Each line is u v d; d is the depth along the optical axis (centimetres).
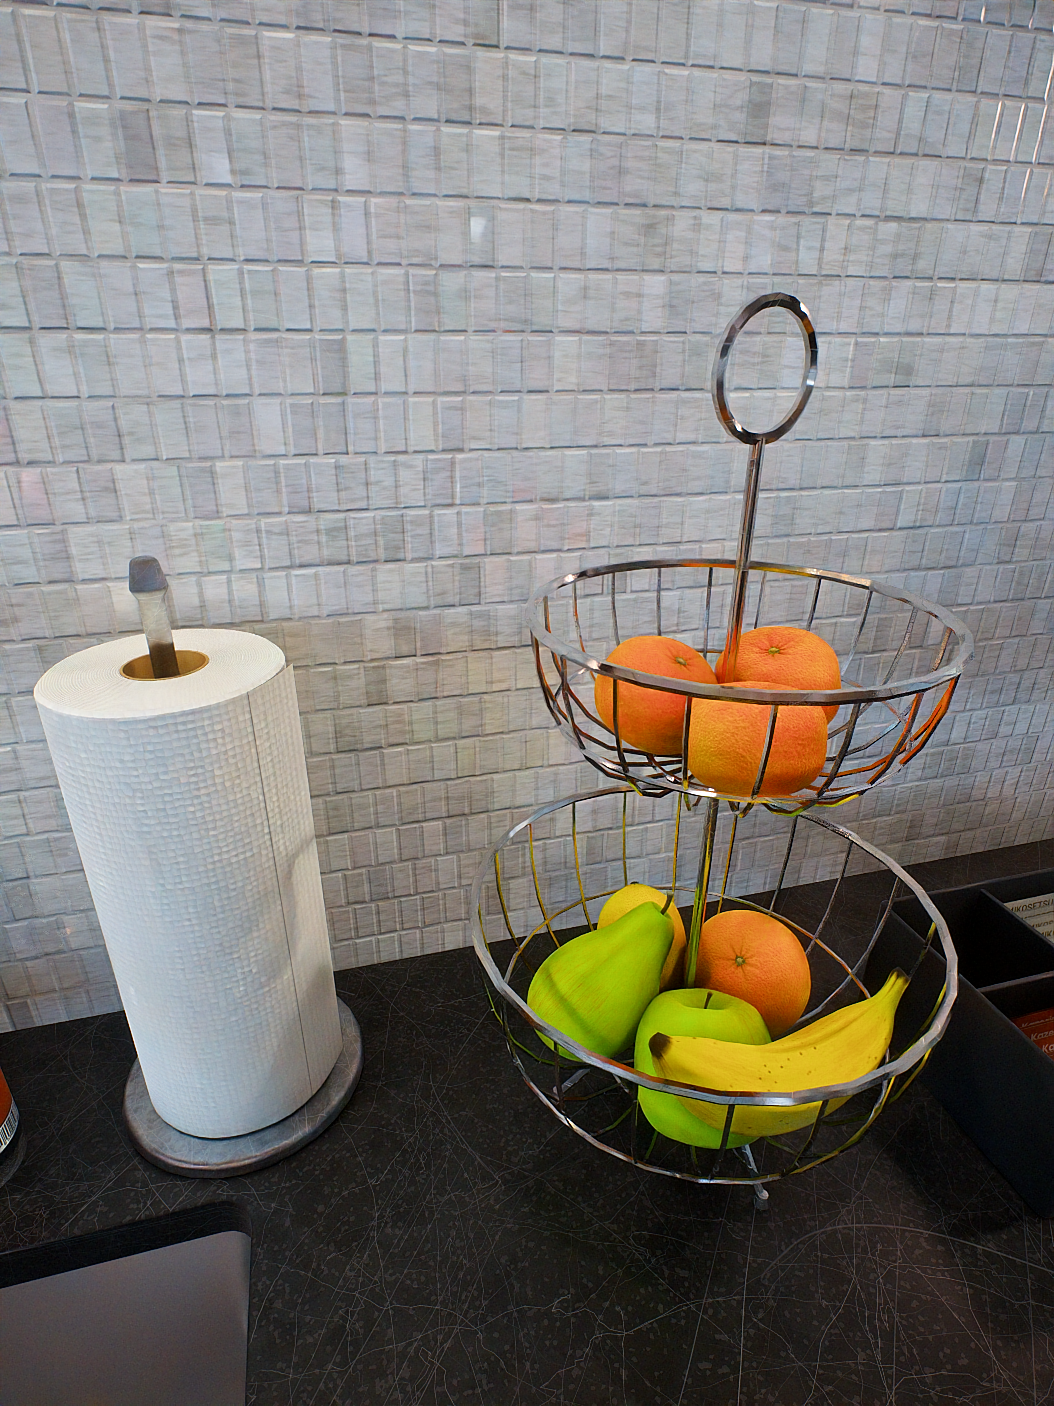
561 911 53.5
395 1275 40.5
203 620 46.9
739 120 43.3
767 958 44.7
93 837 37.8
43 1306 44.2
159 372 41.0
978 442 55.9
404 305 42.8
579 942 45.0
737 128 43.5
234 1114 45.5
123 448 42.0
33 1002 54.5
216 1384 50.5
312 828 44.4
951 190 48.0
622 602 53.7
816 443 52.6
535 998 44.4
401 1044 53.9
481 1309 39.1
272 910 41.9
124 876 38.2
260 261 40.2
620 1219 43.1
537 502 49.3
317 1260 41.2
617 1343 37.8
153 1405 49.7
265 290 40.8
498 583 50.8
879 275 49.0
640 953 43.2
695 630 56.2
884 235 48.1
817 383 50.9
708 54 41.6
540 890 62.4
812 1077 36.3
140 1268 45.0
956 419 54.7
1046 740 70.8
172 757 35.7
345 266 41.3
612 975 42.7
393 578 48.9
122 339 40.0
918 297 50.3
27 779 48.0
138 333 40.1
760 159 44.4
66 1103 49.7
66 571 43.8
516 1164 46.0
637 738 37.4
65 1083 51.0
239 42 36.5
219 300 40.4
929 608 36.5
